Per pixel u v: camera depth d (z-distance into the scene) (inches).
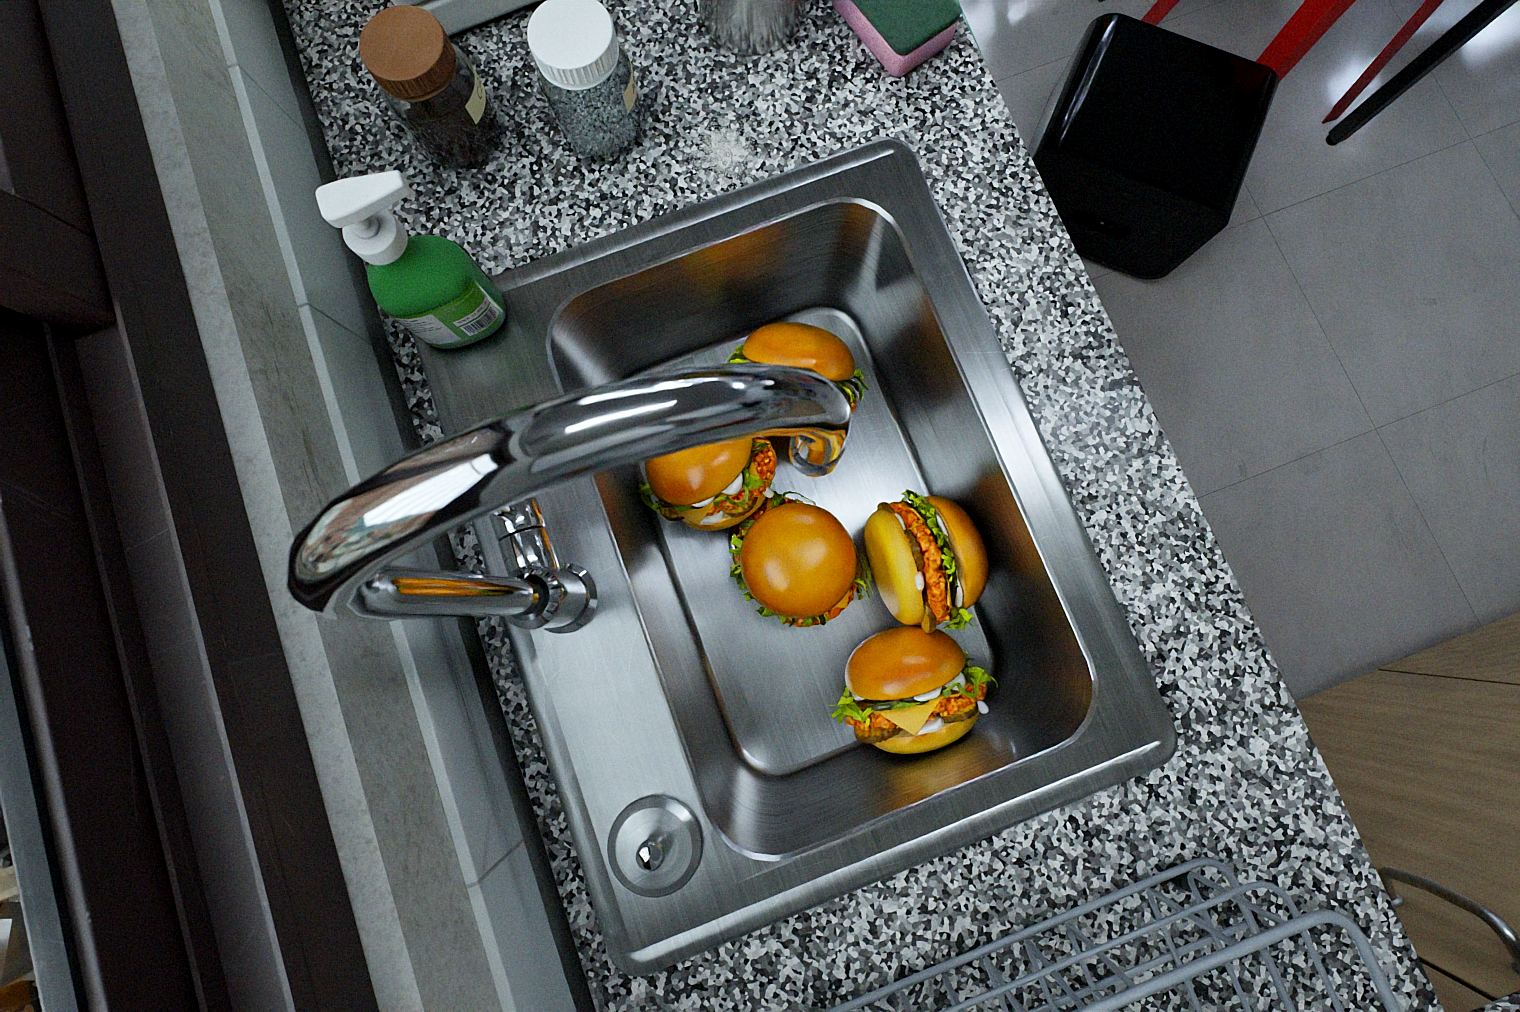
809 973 18.95
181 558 12.88
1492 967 22.49
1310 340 58.26
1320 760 19.62
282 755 13.48
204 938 12.12
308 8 23.74
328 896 13.31
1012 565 22.73
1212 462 56.80
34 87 13.91
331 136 22.99
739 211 22.29
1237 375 57.88
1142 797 19.53
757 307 27.25
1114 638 20.09
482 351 21.69
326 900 13.22
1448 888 24.06
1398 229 59.67
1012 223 22.21
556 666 20.19
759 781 25.17
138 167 15.74
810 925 19.14
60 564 12.36
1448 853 28.26
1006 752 20.63
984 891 19.21
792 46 23.28
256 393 15.59
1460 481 56.30
